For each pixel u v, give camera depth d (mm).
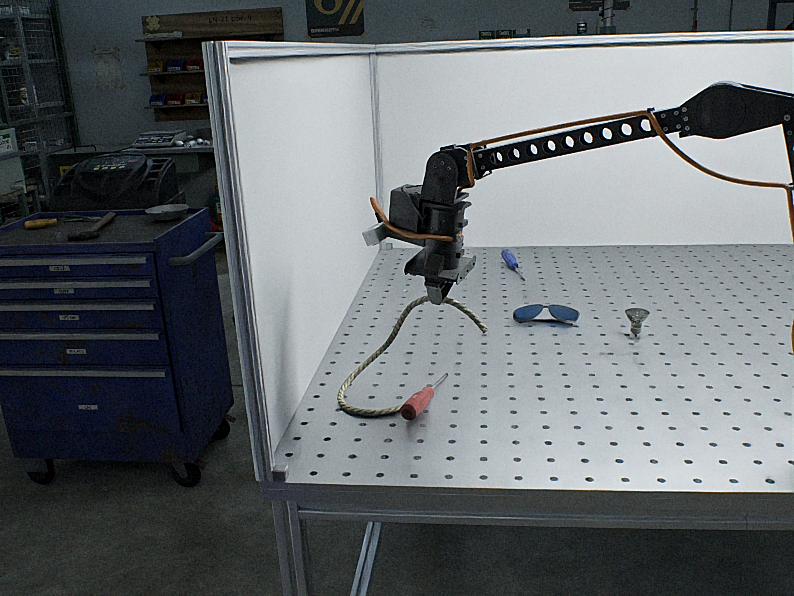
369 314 1704
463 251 1166
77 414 2416
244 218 934
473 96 2085
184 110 5507
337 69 1621
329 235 1535
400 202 1144
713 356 1392
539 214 2178
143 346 2303
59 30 5365
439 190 1101
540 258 2086
